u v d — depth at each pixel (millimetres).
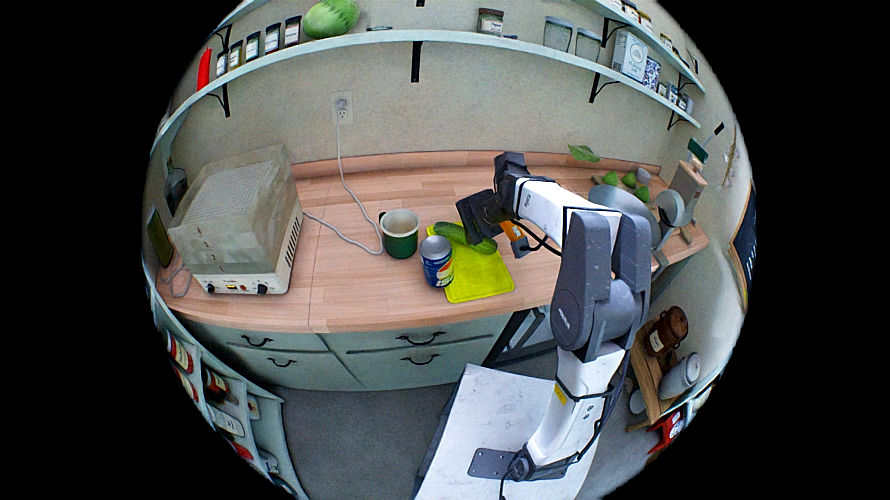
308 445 804
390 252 627
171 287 417
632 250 206
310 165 825
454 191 851
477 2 560
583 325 188
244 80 535
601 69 586
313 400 1016
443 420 893
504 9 583
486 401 428
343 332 525
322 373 774
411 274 611
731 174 566
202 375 454
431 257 501
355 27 555
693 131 843
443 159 932
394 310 540
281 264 505
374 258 634
